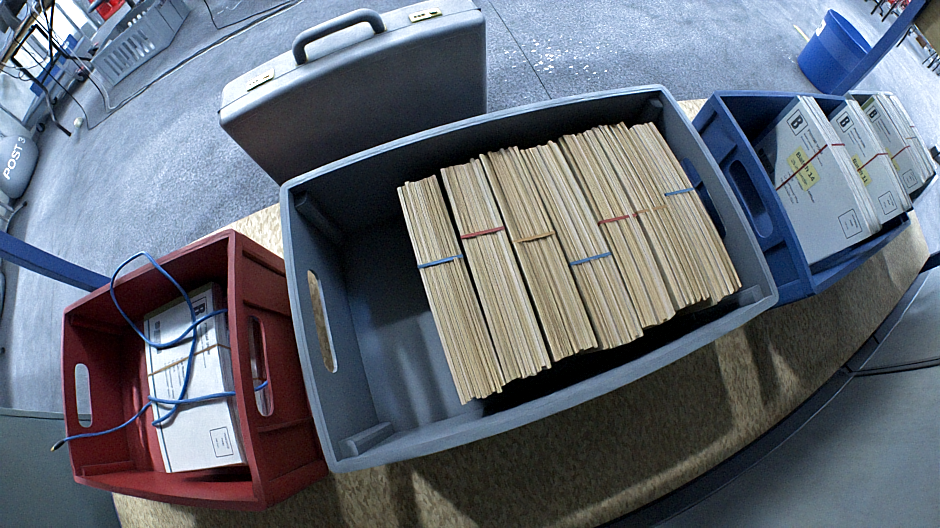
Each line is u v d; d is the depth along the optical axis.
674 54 0.805
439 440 0.250
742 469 0.452
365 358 0.402
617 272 0.309
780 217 0.302
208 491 0.258
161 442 0.297
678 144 0.356
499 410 0.312
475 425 0.264
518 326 0.299
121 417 0.363
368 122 0.515
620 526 0.473
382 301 0.422
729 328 0.265
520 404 0.306
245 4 1.007
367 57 0.398
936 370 0.221
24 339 0.598
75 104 1.045
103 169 0.793
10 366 0.556
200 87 0.847
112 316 0.366
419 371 0.397
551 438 0.383
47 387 0.548
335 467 0.243
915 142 0.324
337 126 0.493
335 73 0.399
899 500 0.127
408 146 0.330
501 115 0.333
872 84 0.885
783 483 0.340
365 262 0.436
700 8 0.904
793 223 0.404
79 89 1.109
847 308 0.405
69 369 0.274
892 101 0.357
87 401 0.548
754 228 0.356
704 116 0.379
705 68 0.793
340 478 0.372
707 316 0.376
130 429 0.365
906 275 0.413
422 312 0.417
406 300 0.421
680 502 0.461
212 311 0.346
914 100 0.935
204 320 0.335
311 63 0.394
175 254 0.302
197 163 0.743
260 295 0.344
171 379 0.321
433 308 0.305
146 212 0.710
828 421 0.401
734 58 0.818
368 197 0.390
